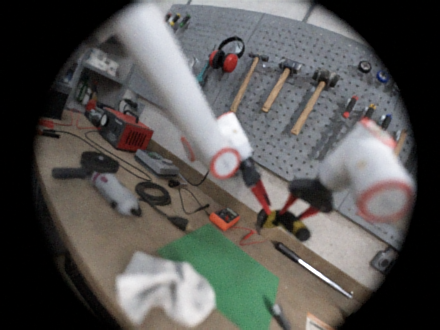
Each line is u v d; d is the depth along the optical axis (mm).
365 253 672
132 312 245
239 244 644
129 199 446
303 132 754
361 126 276
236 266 509
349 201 673
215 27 1002
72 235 311
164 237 470
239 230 753
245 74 868
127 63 1330
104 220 402
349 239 704
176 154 1085
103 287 259
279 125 796
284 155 784
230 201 890
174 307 276
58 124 703
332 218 737
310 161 740
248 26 866
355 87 667
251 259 584
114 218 429
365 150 247
